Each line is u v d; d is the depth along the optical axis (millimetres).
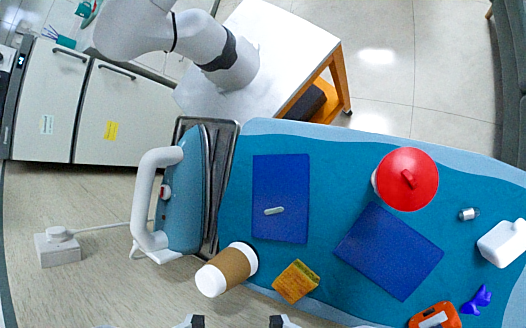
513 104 510
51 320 164
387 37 954
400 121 930
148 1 250
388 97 958
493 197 189
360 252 263
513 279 157
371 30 993
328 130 301
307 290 268
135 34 276
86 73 778
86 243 380
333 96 876
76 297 227
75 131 809
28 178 590
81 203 576
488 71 699
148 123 1192
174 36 329
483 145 727
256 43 543
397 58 934
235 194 364
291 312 344
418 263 226
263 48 543
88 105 831
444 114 826
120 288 292
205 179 394
